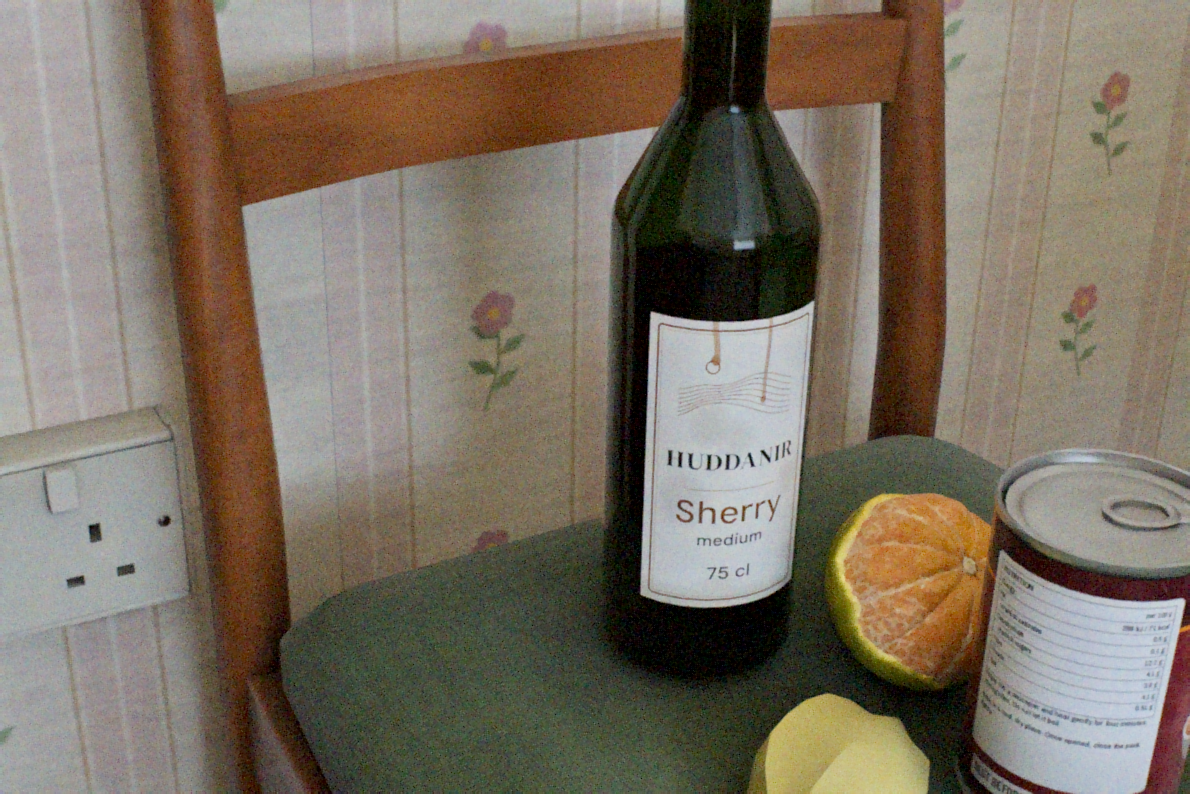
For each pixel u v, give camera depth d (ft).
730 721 1.975
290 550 2.651
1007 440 3.380
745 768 1.894
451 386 2.676
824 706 1.793
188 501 2.414
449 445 2.720
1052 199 3.169
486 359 2.688
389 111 2.195
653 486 1.914
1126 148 3.212
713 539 1.924
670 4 2.590
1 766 2.550
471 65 2.238
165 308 2.385
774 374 1.852
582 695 2.003
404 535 2.748
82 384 2.369
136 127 2.259
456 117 2.257
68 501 2.295
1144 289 3.402
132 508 2.374
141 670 2.605
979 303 3.184
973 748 1.805
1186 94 3.235
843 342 3.052
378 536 2.723
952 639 1.915
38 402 2.347
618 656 2.084
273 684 2.250
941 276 2.678
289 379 2.529
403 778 1.881
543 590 2.203
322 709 2.050
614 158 2.654
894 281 2.672
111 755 2.640
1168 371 3.546
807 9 2.719
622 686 2.026
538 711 1.967
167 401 2.444
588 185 2.650
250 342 2.110
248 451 2.133
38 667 2.514
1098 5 3.028
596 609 2.171
